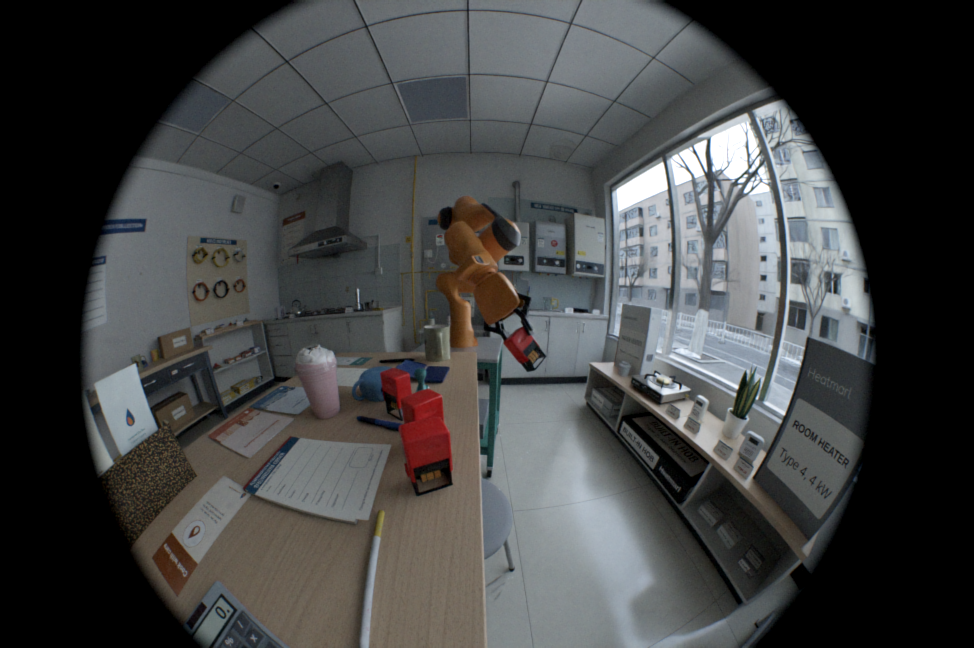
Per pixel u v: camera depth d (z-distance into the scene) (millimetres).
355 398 451
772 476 245
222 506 126
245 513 139
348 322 1955
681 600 263
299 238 2171
